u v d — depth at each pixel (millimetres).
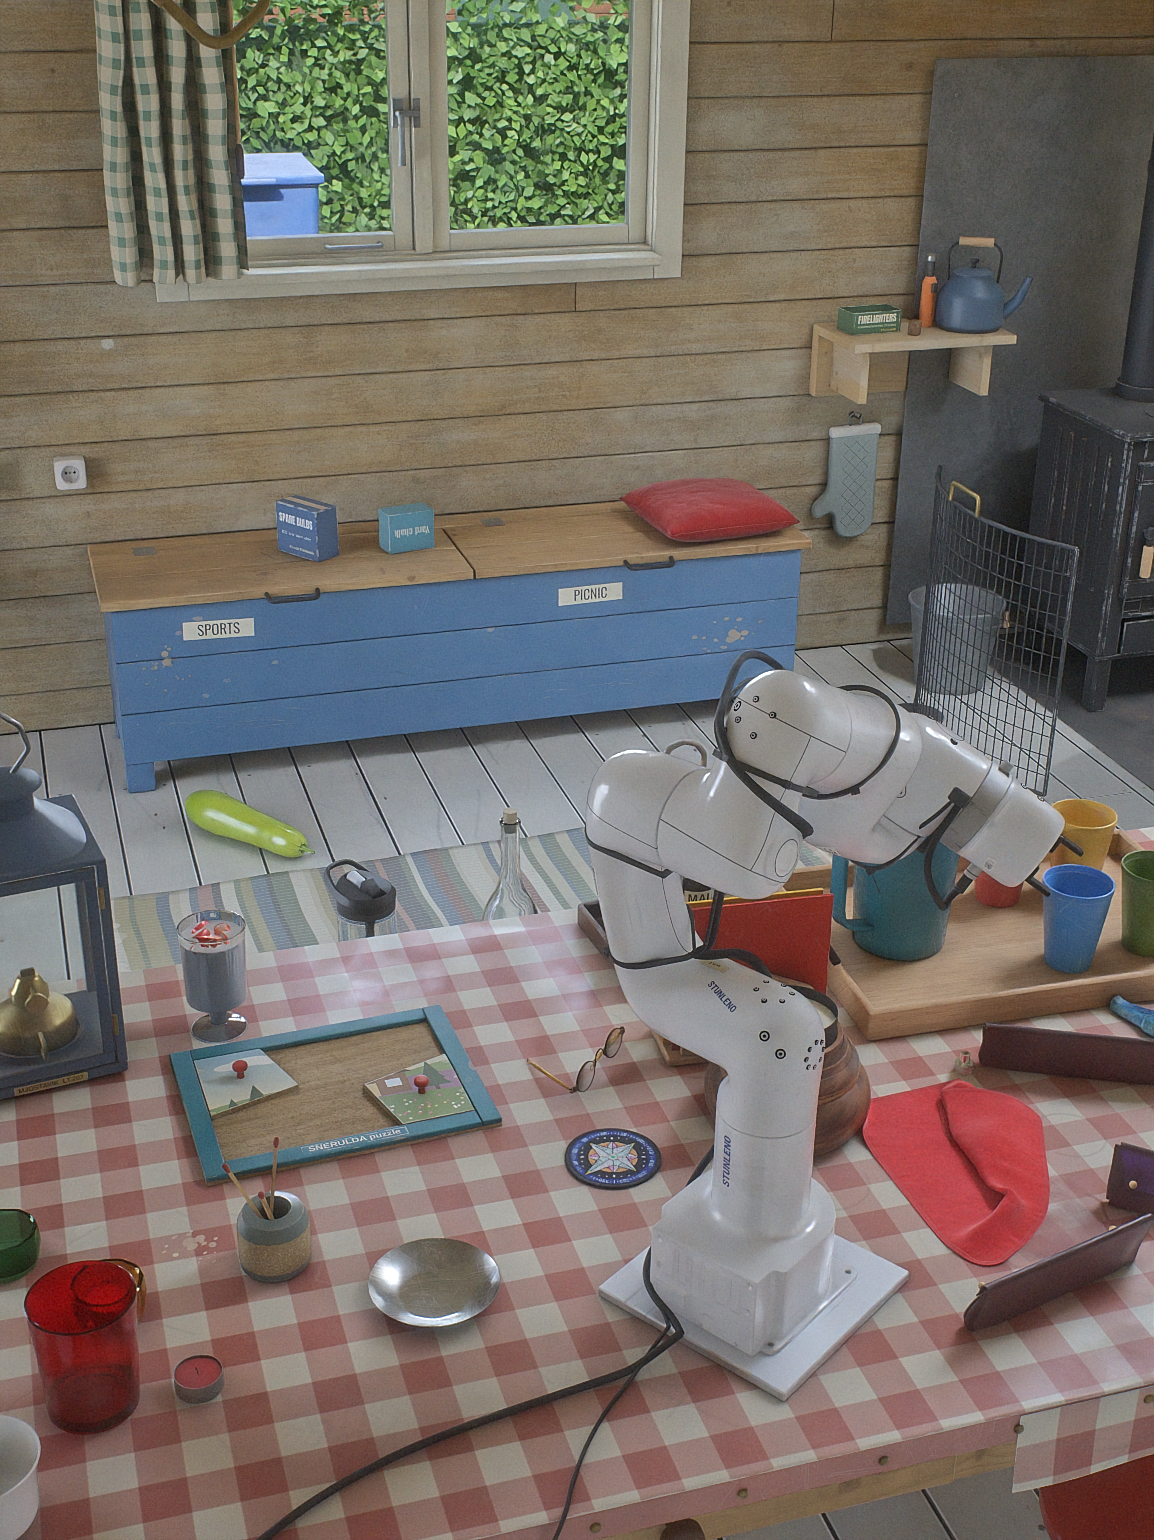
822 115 4337
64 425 4129
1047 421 4573
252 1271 1576
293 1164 1717
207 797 3908
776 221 4411
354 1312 1549
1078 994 1964
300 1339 1520
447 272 4159
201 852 3868
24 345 4035
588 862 3829
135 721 4040
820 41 4270
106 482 4208
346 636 4100
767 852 1312
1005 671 4792
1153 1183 1658
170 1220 1652
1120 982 1972
